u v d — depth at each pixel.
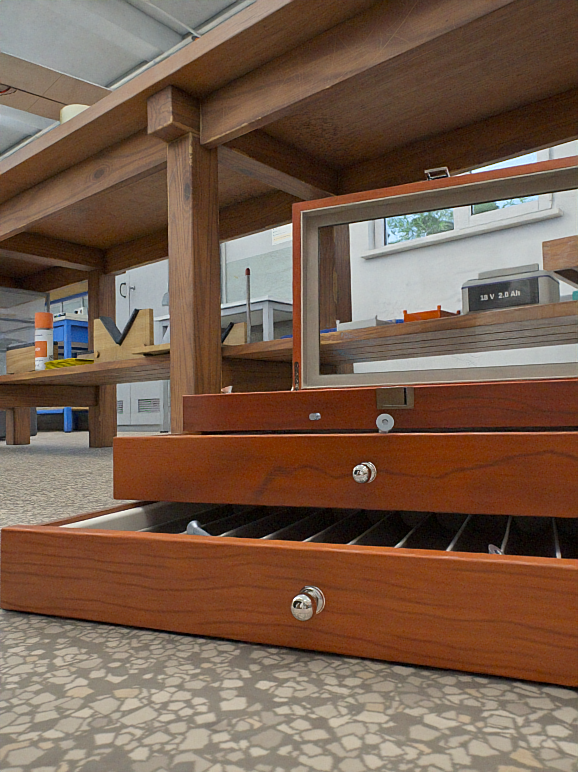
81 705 0.204
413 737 0.179
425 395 0.398
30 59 5.201
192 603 0.264
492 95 1.138
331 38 0.927
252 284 4.354
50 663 0.240
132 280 4.420
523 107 1.177
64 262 1.997
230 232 1.696
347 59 0.906
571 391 0.365
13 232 1.605
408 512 0.433
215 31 0.969
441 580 0.224
